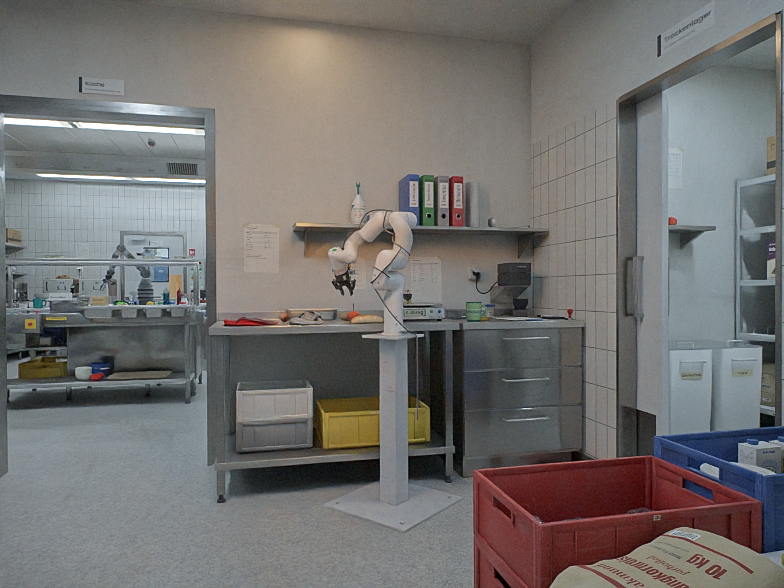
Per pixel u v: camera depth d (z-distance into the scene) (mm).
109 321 5080
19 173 9248
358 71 3576
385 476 2740
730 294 4249
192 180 9879
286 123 3475
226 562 2171
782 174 2009
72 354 5442
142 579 2046
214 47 3373
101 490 2966
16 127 7591
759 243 4307
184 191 10342
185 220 10352
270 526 2502
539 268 3753
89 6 3213
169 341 5646
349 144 3567
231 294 3408
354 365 3586
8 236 9071
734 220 4251
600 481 1705
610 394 3003
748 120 4273
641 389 2927
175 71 3323
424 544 2317
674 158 4123
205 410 4949
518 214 3841
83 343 5464
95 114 3281
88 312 4742
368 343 3606
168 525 2517
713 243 4209
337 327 2875
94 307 4717
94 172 9352
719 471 1505
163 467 3349
